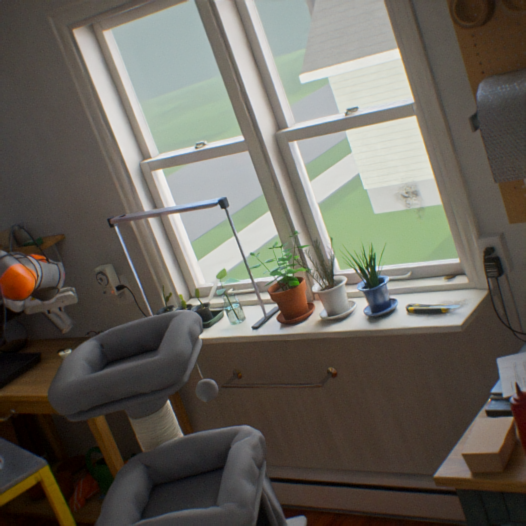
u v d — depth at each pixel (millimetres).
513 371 2518
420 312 2836
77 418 1976
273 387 3423
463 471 2248
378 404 3310
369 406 3338
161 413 2075
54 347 4061
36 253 4017
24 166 3814
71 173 3676
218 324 3371
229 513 1693
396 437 3330
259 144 3101
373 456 3433
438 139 2724
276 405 3600
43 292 3517
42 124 3647
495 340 2927
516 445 2274
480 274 2840
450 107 2674
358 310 3039
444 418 3173
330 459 3564
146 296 3744
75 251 3867
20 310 3757
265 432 3702
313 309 3129
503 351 2928
